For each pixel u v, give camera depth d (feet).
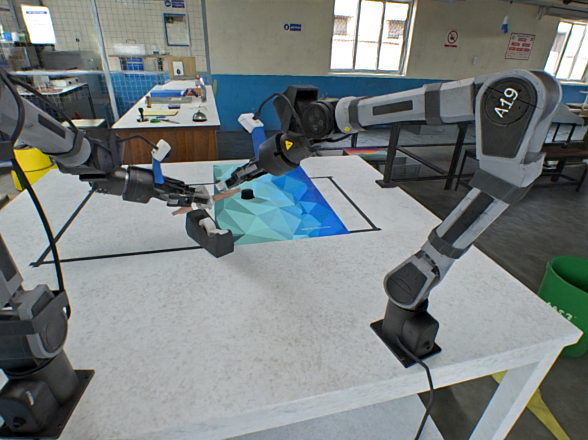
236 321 1.906
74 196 3.313
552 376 4.929
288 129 1.858
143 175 2.103
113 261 2.367
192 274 2.275
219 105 17.250
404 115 1.355
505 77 0.999
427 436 3.369
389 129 20.141
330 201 3.444
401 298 1.598
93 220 2.889
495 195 1.169
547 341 1.853
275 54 16.800
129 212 3.050
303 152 1.906
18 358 1.217
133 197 2.100
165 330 1.822
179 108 7.122
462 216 1.304
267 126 18.485
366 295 2.154
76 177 3.770
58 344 1.287
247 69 16.782
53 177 3.747
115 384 1.516
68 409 1.379
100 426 1.342
